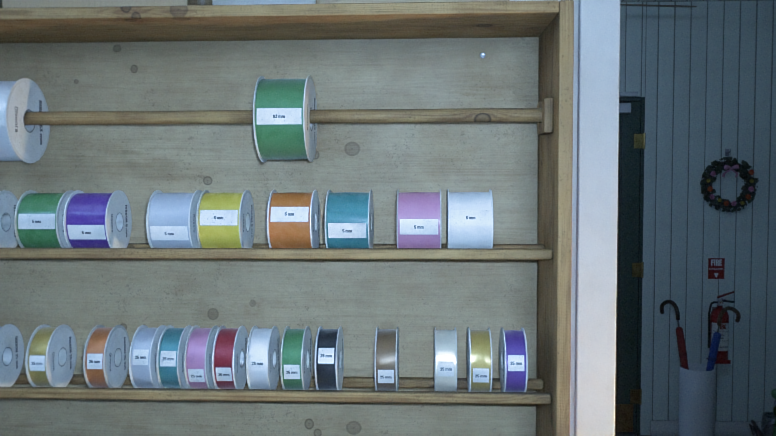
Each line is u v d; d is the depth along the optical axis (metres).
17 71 1.162
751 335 4.802
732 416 4.836
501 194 1.137
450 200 1.014
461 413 1.157
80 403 1.186
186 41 1.147
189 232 1.017
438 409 1.159
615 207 1.129
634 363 4.849
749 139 4.739
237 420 1.175
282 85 1.006
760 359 4.807
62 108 1.162
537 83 1.125
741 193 4.720
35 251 1.029
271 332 1.043
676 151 4.764
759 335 4.800
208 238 1.024
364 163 1.144
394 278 1.151
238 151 1.152
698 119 4.747
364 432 1.166
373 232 1.080
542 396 1.007
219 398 1.027
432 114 1.025
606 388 1.144
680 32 4.725
